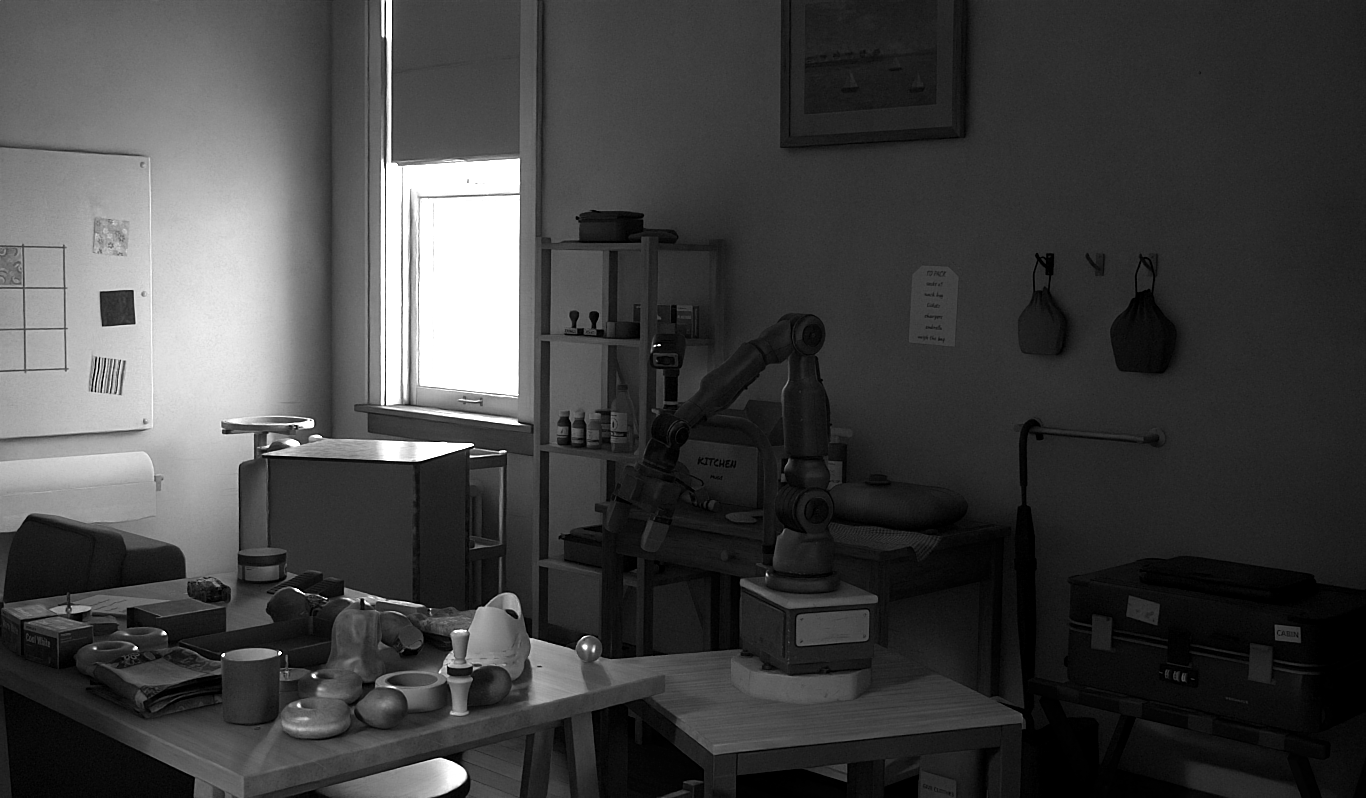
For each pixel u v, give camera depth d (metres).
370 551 4.153
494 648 2.421
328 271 6.196
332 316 6.217
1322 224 3.457
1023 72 3.969
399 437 5.935
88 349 5.488
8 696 3.075
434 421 5.683
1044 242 3.949
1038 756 3.494
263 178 5.966
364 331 6.066
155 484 5.465
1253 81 3.552
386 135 5.910
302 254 6.107
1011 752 2.582
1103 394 3.852
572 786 2.528
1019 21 3.971
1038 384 3.979
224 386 5.906
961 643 4.180
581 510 5.226
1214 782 3.694
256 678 2.181
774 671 2.654
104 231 5.500
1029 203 3.974
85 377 5.487
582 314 5.179
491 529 5.568
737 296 4.690
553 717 2.336
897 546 3.696
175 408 5.770
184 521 5.825
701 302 4.795
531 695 2.363
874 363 4.341
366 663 2.411
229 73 5.837
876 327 4.331
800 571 2.673
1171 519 3.740
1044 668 4.004
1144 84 3.739
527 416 5.371
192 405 5.818
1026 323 3.929
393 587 4.145
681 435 2.531
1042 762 3.497
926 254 4.203
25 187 5.296
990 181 4.052
